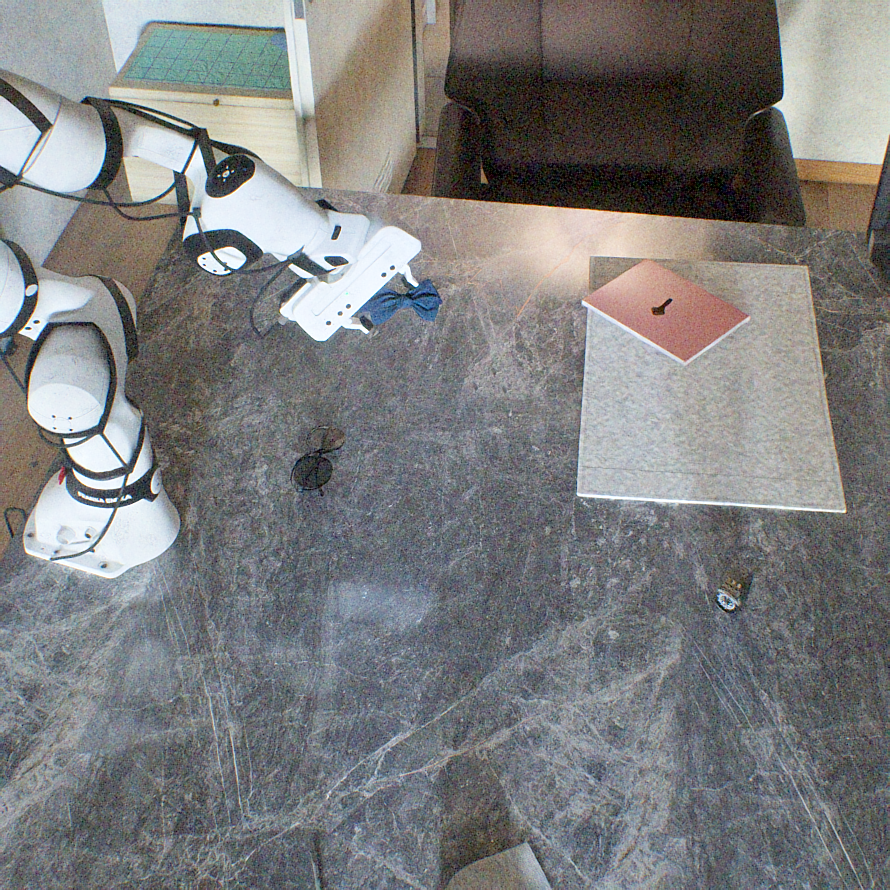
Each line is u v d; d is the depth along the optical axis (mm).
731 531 1955
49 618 1865
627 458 2059
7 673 1799
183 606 1875
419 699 1757
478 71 3065
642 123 3085
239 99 3557
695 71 3047
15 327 1667
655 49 3034
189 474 2059
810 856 1588
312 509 2002
